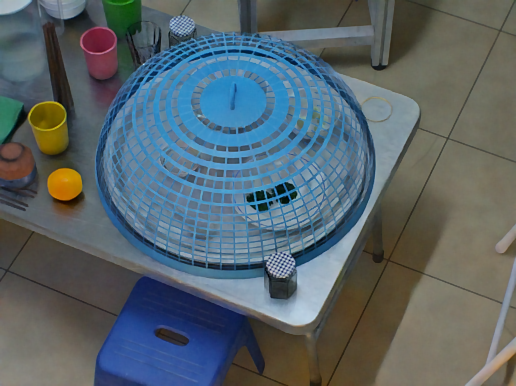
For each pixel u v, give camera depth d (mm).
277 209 2610
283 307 2493
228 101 2527
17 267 3092
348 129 2716
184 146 2685
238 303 2499
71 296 3046
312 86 2575
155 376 2641
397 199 3197
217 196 2636
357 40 3328
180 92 2551
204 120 2674
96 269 3087
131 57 2853
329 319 3007
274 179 2652
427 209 3180
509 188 3214
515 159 3265
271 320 2486
